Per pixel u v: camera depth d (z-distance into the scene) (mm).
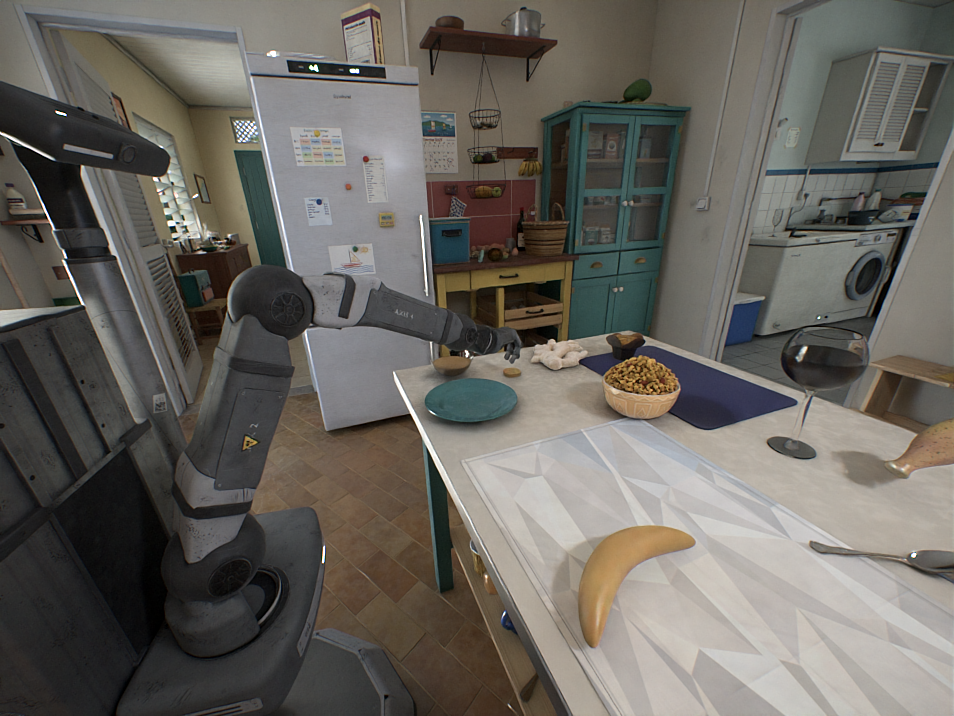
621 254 2714
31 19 1737
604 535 484
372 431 2210
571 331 2800
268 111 1562
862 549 451
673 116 2493
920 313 1707
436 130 2420
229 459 448
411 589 1273
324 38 2081
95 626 429
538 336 2909
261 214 6022
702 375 906
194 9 1874
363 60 1801
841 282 3453
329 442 2122
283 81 1545
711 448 646
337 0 2045
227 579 465
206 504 437
